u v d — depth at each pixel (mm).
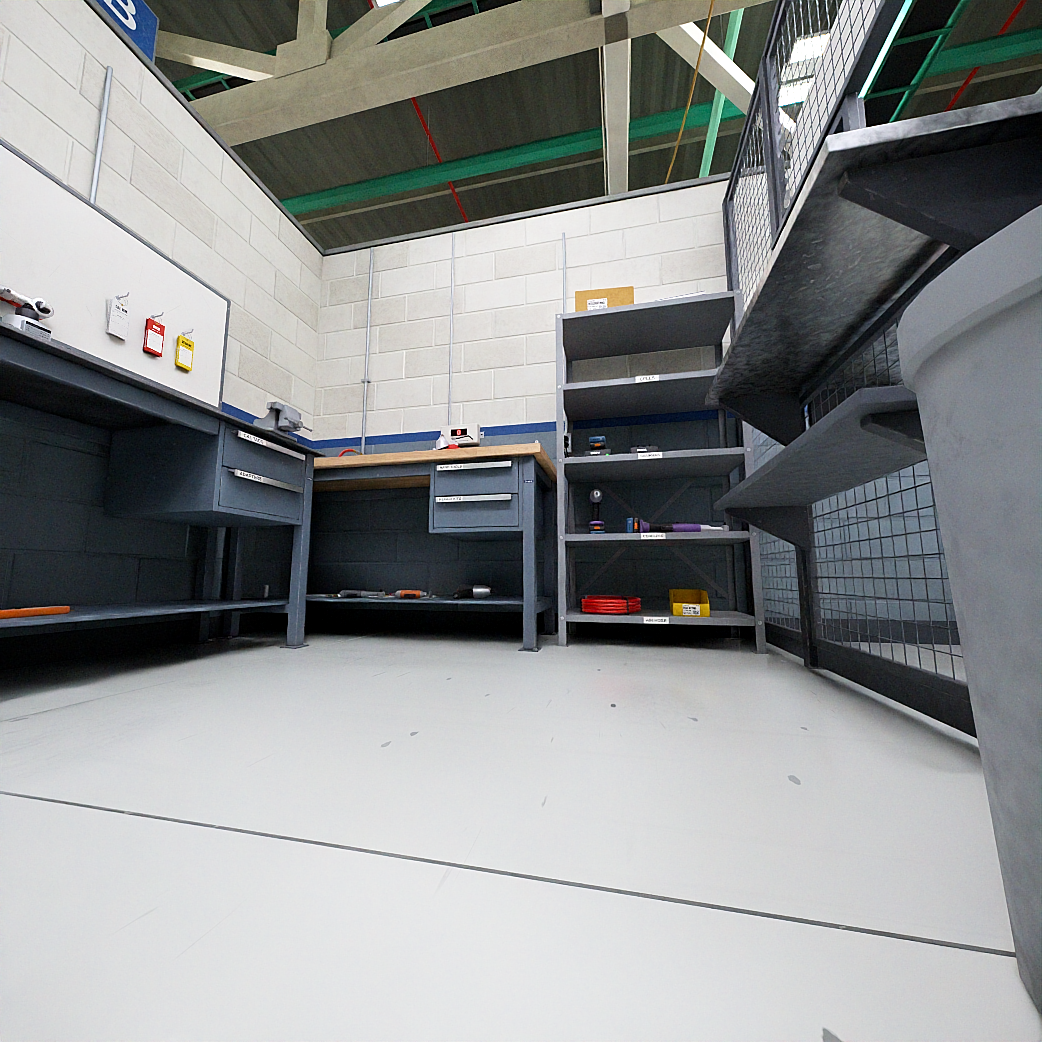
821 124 1423
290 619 1958
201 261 2219
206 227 2251
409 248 2997
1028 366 290
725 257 2484
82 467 1703
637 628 2360
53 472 1615
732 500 1419
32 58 1589
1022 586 298
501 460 2003
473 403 2742
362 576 2774
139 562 1897
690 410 2407
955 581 366
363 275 3057
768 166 1767
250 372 2497
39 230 1576
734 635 2239
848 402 661
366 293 3028
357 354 2985
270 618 2589
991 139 660
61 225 1639
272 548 2619
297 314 2879
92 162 1764
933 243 867
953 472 351
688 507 2375
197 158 2213
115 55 1857
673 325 2242
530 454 1959
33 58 1592
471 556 2624
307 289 2980
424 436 2793
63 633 1631
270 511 1825
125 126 1888
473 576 2606
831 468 997
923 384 383
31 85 1584
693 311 2124
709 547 2326
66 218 1655
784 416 1555
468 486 2025
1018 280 288
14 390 1363
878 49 1055
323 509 2899
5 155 1493
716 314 2148
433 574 2666
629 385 2092
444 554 2665
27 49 1579
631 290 2253
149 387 1341
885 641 2096
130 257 1870
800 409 1581
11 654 1491
